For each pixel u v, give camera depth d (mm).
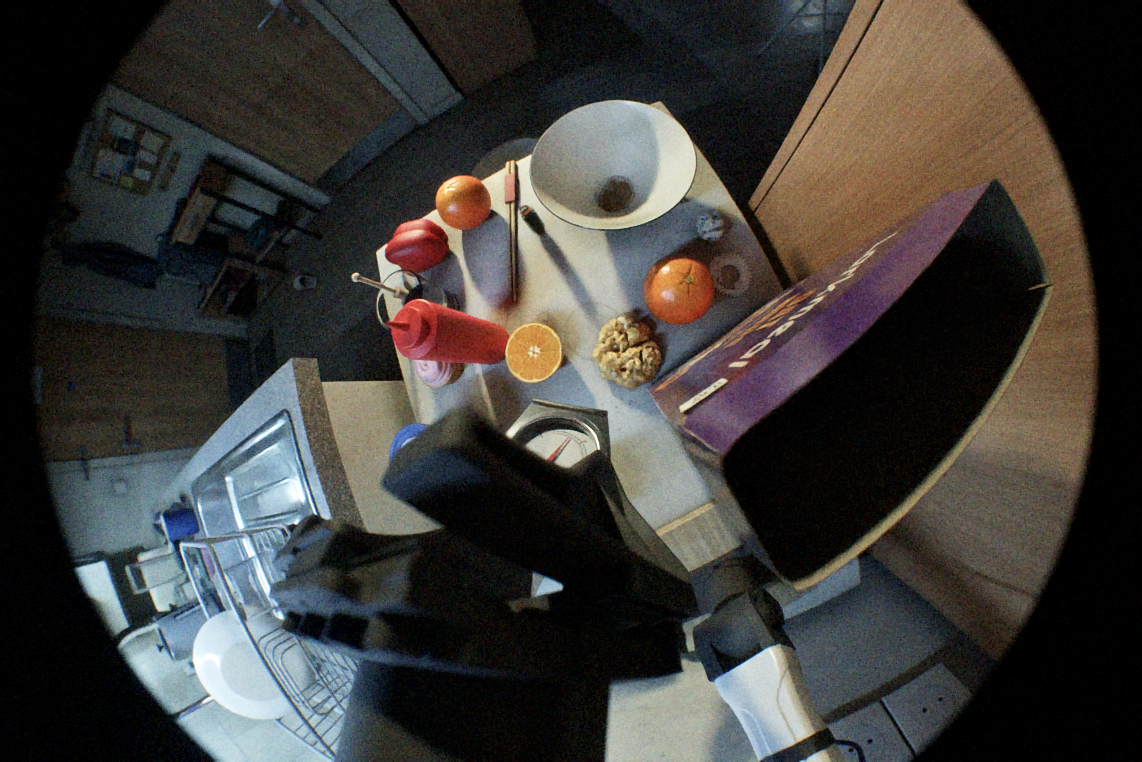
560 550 53
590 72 1195
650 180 341
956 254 82
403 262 387
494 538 50
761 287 327
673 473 340
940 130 81
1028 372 67
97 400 569
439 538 99
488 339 336
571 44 1237
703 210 348
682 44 1087
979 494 110
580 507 91
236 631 183
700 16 1066
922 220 73
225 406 1463
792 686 114
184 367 1215
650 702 258
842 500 80
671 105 1091
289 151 1115
